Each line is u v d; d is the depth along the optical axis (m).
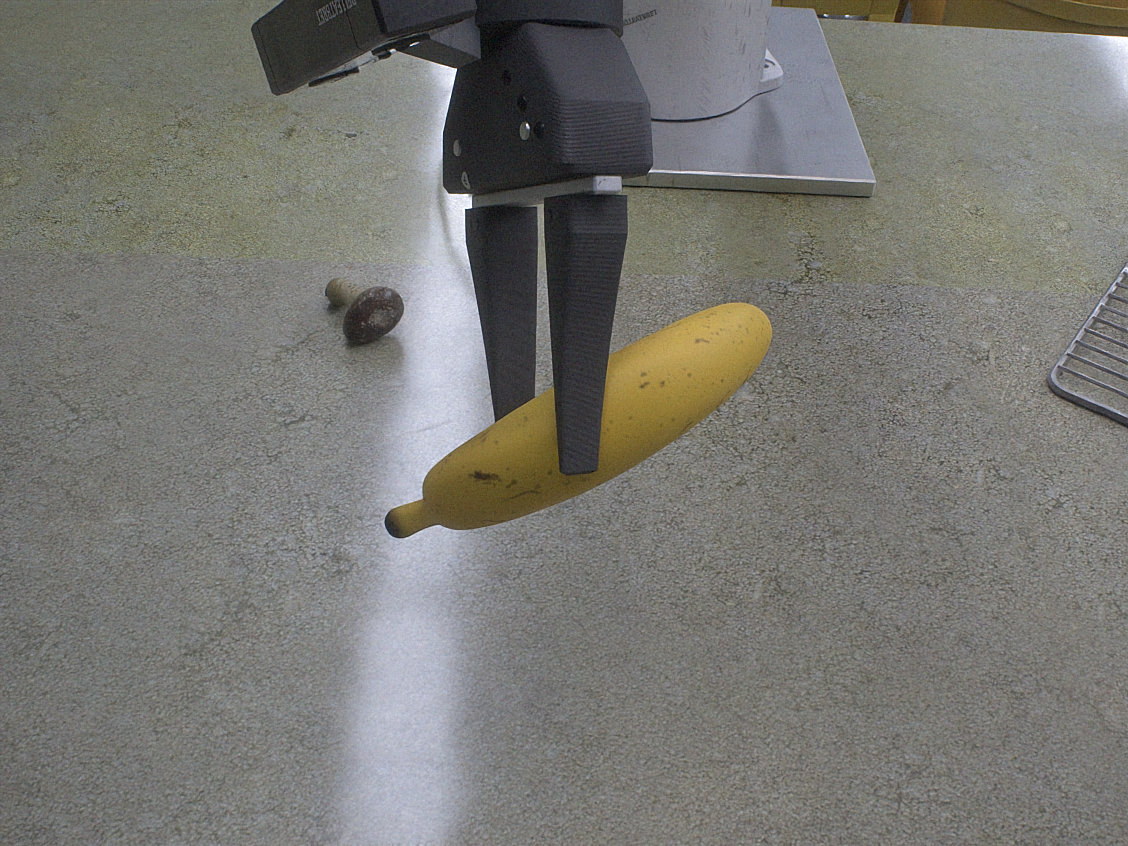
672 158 0.939
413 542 0.668
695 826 0.556
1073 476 0.733
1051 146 1.016
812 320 0.828
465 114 0.465
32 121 0.958
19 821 0.539
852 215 0.924
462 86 0.466
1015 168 0.987
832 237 0.902
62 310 0.792
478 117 0.455
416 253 0.859
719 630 0.637
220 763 0.566
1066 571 0.679
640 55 0.960
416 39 0.388
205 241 0.856
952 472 0.730
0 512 0.667
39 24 1.074
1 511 0.667
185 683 0.596
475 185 0.465
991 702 0.613
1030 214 0.940
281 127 0.970
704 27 0.949
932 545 0.687
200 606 0.629
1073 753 0.594
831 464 0.729
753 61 0.996
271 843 0.539
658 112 0.976
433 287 0.831
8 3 1.100
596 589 0.652
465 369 0.772
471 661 0.615
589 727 0.591
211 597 0.634
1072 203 0.955
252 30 0.467
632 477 0.713
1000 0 2.055
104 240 0.851
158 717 0.581
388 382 0.760
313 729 0.582
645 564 0.666
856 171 0.941
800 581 0.663
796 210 0.925
